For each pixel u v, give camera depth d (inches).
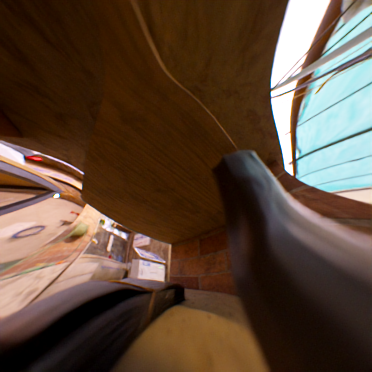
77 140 12.06
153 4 6.40
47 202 128.94
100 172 9.25
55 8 7.04
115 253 159.77
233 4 6.43
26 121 11.11
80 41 7.34
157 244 120.85
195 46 6.89
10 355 2.98
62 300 3.94
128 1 3.62
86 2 6.72
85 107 9.49
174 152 8.03
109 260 118.74
